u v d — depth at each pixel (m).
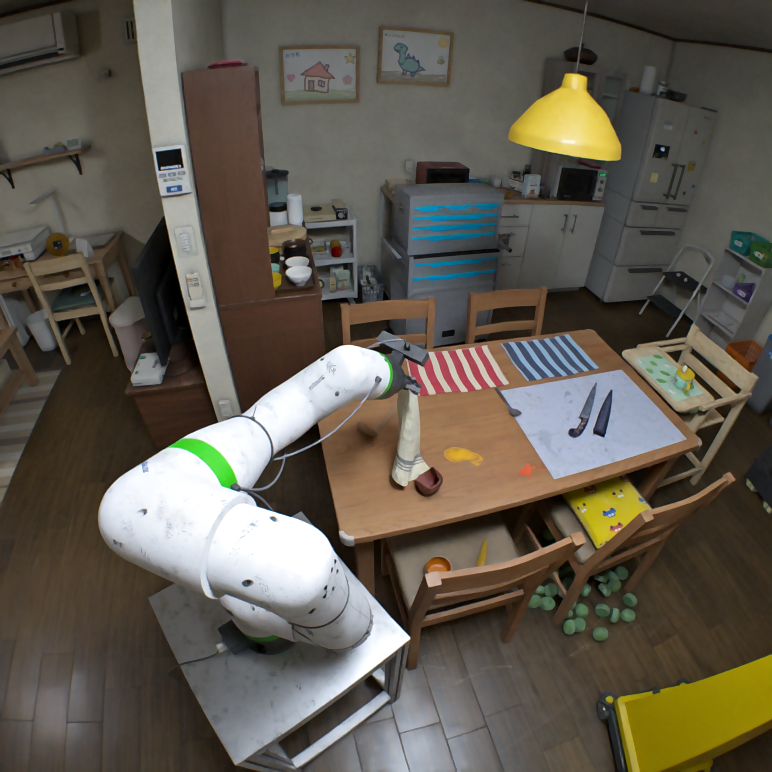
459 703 1.326
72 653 1.295
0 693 1.091
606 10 2.521
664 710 0.996
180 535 0.399
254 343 1.936
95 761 1.008
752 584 1.640
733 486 2.124
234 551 0.399
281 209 2.306
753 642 1.417
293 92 2.661
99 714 1.141
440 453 1.386
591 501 1.474
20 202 2.467
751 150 2.631
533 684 1.377
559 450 1.409
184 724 1.180
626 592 1.662
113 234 2.741
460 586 0.977
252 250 1.674
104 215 2.756
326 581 0.409
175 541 0.397
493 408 1.565
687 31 2.528
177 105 1.228
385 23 2.524
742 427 2.519
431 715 1.291
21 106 2.106
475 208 2.491
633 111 2.883
